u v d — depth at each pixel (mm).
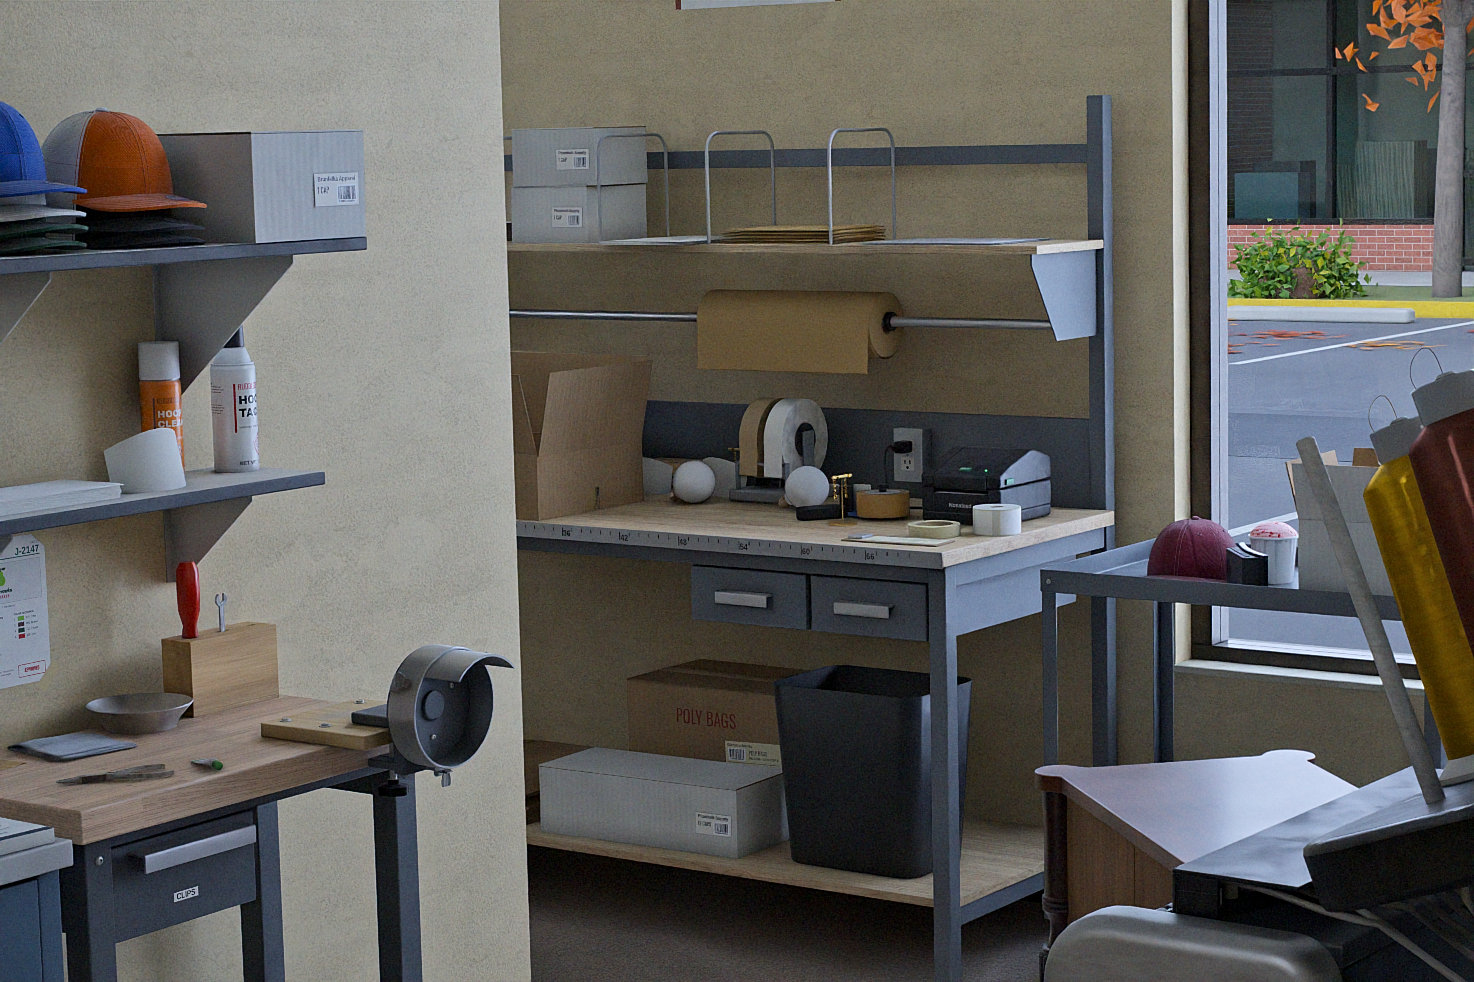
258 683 4342
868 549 5796
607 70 7008
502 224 4898
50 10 4093
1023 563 6004
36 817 3712
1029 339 6421
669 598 7078
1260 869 1214
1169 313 6217
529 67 7144
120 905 3787
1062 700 6475
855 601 5890
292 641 4546
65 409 4152
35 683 4134
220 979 4458
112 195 3924
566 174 6704
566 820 6461
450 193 4789
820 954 6201
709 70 6836
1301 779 3613
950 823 5814
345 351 4608
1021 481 6080
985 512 5905
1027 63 6347
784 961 6155
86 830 3673
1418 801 1183
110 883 3757
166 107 4278
